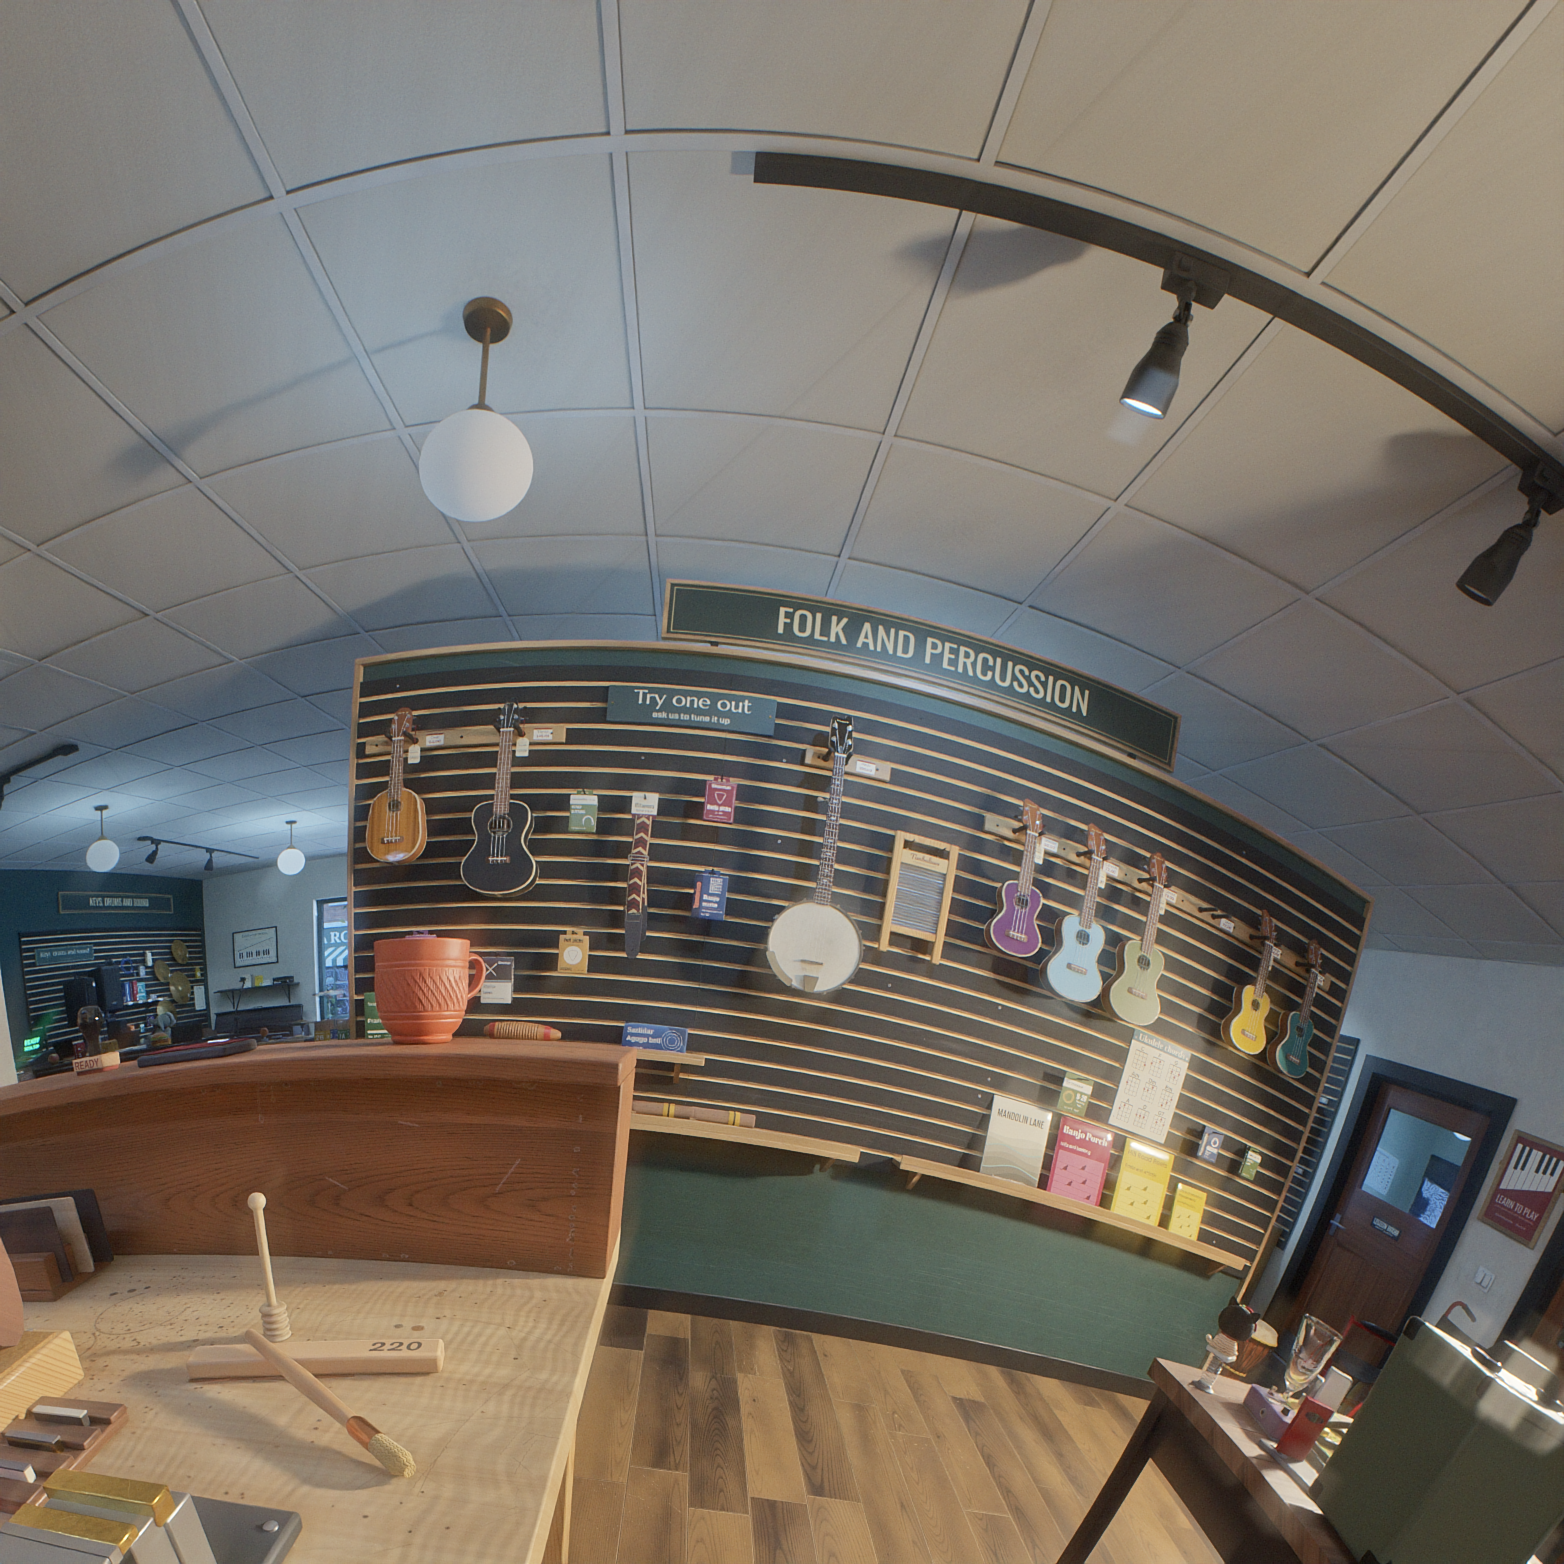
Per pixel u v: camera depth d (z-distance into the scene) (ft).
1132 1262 7.153
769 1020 6.209
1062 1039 5.689
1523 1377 5.103
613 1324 8.195
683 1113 6.710
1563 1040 3.197
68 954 14.871
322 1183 1.833
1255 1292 11.671
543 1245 1.902
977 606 3.167
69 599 2.620
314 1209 1.887
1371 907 3.344
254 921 20.672
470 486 1.683
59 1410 1.199
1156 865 4.012
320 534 2.741
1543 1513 1.236
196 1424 1.289
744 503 2.453
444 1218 1.876
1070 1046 5.745
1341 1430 2.678
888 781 4.350
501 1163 1.759
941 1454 6.611
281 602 3.795
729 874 5.276
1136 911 4.544
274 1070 1.536
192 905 19.491
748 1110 6.868
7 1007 13.561
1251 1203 6.190
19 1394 1.205
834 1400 7.232
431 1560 1.056
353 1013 6.514
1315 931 3.857
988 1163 6.626
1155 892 4.164
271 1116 1.707
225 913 20.378
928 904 5.051
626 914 5.559
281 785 10.672
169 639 3.962
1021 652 3.107
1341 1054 7.871
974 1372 8.164
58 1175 1.838
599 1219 1.835
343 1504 1.139
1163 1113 5.866
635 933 5.668
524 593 4.214
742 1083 6.724
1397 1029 6.310
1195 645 2.373
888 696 3.750
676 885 5.418
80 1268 1.811
